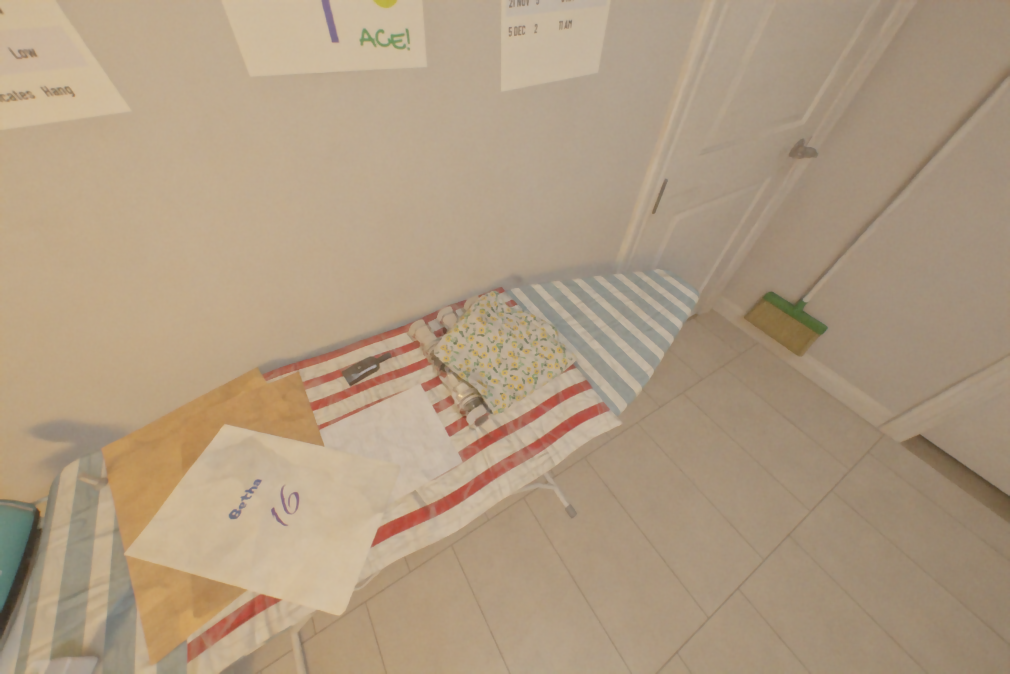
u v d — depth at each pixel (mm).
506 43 554
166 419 586
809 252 1575
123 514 492
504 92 605
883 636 1117
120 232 461
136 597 433
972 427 1412
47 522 484
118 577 447
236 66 417
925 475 1460
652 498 1368
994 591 1204
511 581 1181
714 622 1127
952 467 1480
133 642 408
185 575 448
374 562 465
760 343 1907
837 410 1650
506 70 581
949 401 1360
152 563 456
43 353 503
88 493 510
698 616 1135
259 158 487
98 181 420
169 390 641
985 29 1013
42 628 413
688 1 676
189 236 503
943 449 1513
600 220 981
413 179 621
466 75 556
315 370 659
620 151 845
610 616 1129
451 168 646
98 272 476
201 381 662
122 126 401
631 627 1112
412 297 802
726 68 849
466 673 1033
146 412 645
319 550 469
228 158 469
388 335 719
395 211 643
